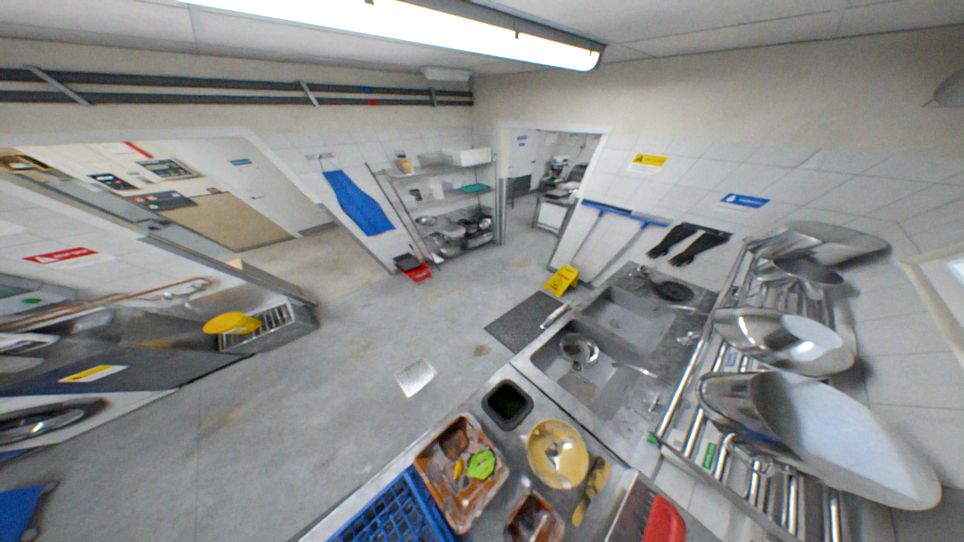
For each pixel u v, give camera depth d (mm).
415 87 1514
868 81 705
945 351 452
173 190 2412
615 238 1826
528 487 750
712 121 993
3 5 486
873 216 885
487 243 3473
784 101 833
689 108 1012
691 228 1364
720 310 693
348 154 1551
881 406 453
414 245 2670
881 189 829
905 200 812
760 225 1141
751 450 397
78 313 1276
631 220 1612
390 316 2257
